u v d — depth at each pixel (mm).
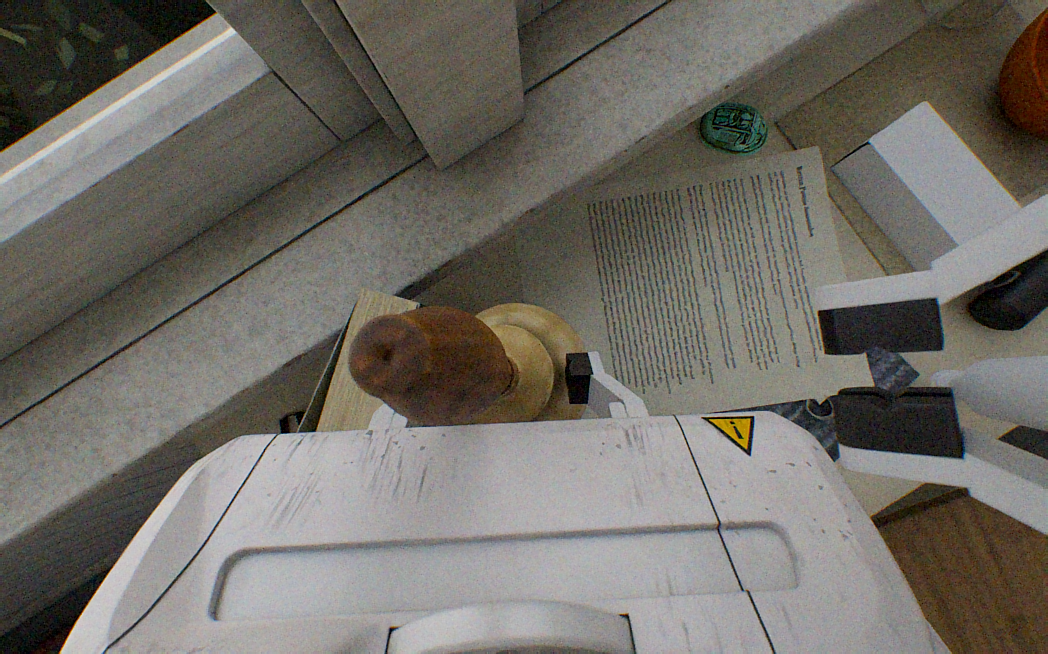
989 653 422
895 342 72
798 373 328
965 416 322
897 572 92
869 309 74
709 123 338
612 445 122
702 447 120
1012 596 425
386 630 84
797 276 337
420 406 64
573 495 109
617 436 124
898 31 348
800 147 343
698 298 340
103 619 82
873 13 351
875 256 333
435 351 59
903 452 72
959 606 427
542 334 188
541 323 201
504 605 76
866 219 335
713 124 337
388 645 83
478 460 119
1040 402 249
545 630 73
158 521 102
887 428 74
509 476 114
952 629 426
